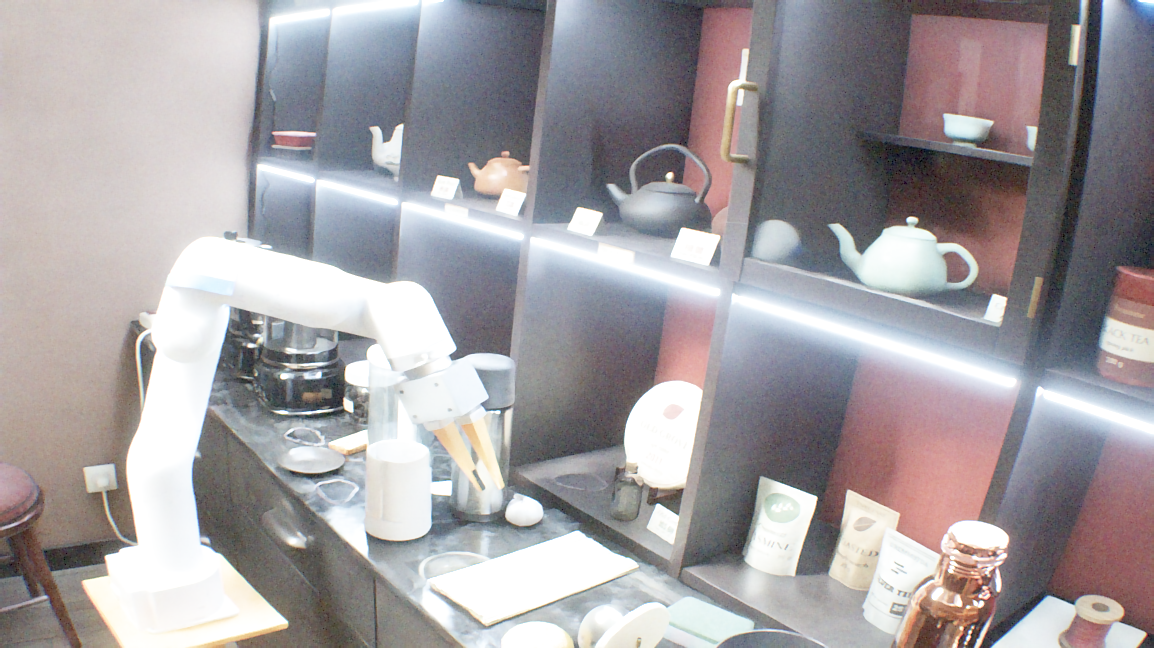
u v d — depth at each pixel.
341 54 1.789
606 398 1.497
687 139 1.418
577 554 1.186
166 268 2.123
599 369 1.466
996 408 1.065
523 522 1.257
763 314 1.070
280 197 2.201
